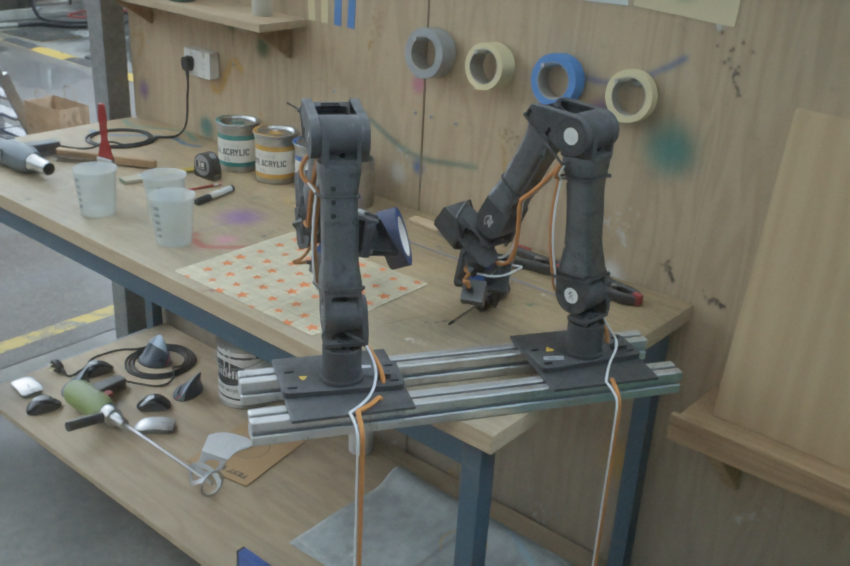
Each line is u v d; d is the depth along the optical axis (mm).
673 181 1907
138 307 3327
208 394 2848
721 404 1855
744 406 1826
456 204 1724
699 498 2082
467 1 2105
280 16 2453
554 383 1522
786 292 1751
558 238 2128
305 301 1847
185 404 2790
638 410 2034
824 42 1648
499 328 1793
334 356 1436
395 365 1525
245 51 2629
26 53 7944
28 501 2659
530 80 2057
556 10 1968
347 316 1429
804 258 1724
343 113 1464
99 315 3707
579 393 1553
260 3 2418
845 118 1653
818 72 1669
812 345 1733
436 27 2180
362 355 1570
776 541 1989
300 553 2231
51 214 2192
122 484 2430
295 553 2231
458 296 1912
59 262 4142
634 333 1715
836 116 1662
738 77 1763
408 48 2174
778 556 1996
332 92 2456
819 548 1930
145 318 3365
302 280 1935
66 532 2551
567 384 1522
